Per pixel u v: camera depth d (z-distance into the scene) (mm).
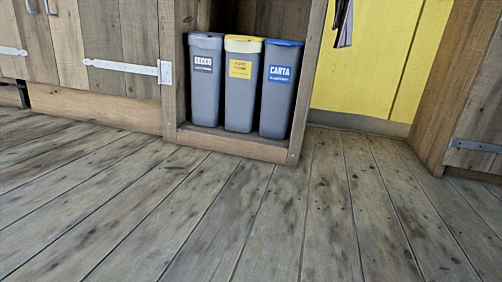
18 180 811
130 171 922
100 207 740
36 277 522
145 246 620
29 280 515
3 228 633
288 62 1002
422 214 849
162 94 1099
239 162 1065
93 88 1173
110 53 1092
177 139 1160
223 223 720
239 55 1038
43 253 575
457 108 1029
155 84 1091
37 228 640
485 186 1081
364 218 801
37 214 684
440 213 864
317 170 1064
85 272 543
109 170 915
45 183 810
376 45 1418
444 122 1108
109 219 692
